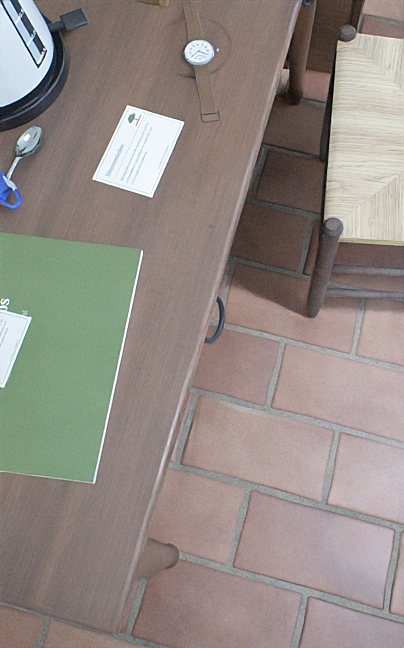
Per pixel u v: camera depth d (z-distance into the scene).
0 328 0.745
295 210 1.658
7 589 0.654
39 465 0.691
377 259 1.608
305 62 1.625
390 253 1.614
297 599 1.329
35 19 0.809
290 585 1.340
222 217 0.809
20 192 0.819
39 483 0.691
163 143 0.847
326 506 1.397
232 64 0.896
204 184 0.826
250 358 1.512
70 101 0.871
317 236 1.629
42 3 0.932
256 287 1.577
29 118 0.851
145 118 0.861
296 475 1.417
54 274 0.771
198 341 0.751
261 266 1.600
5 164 0.834
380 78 1.268
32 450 0.696
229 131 0.856
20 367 0.729
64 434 0.703
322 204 1.434
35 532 0.674
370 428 1.456
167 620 1.313
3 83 0.802
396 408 1.473
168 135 0.852
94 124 0.858
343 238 1.156
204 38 0.912
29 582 0.657
